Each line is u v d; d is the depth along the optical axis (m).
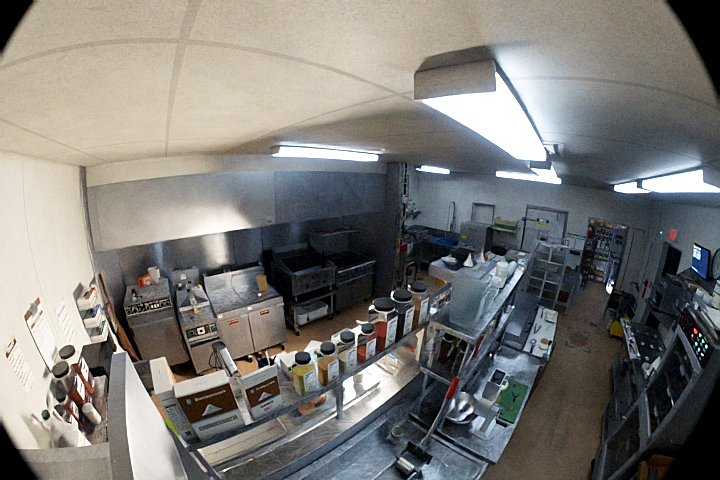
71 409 0.428
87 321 1.067
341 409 1.070
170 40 0.274
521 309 2.463
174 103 0.609
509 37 0.276
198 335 2.468
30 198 0.532
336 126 1.236
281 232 4.369
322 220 4.931
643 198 2.567
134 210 1.858
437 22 0.288
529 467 1.298
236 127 1.127
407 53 0.414
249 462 0.774
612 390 1.721
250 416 0.772
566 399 1.953
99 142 0.805
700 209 0.813
